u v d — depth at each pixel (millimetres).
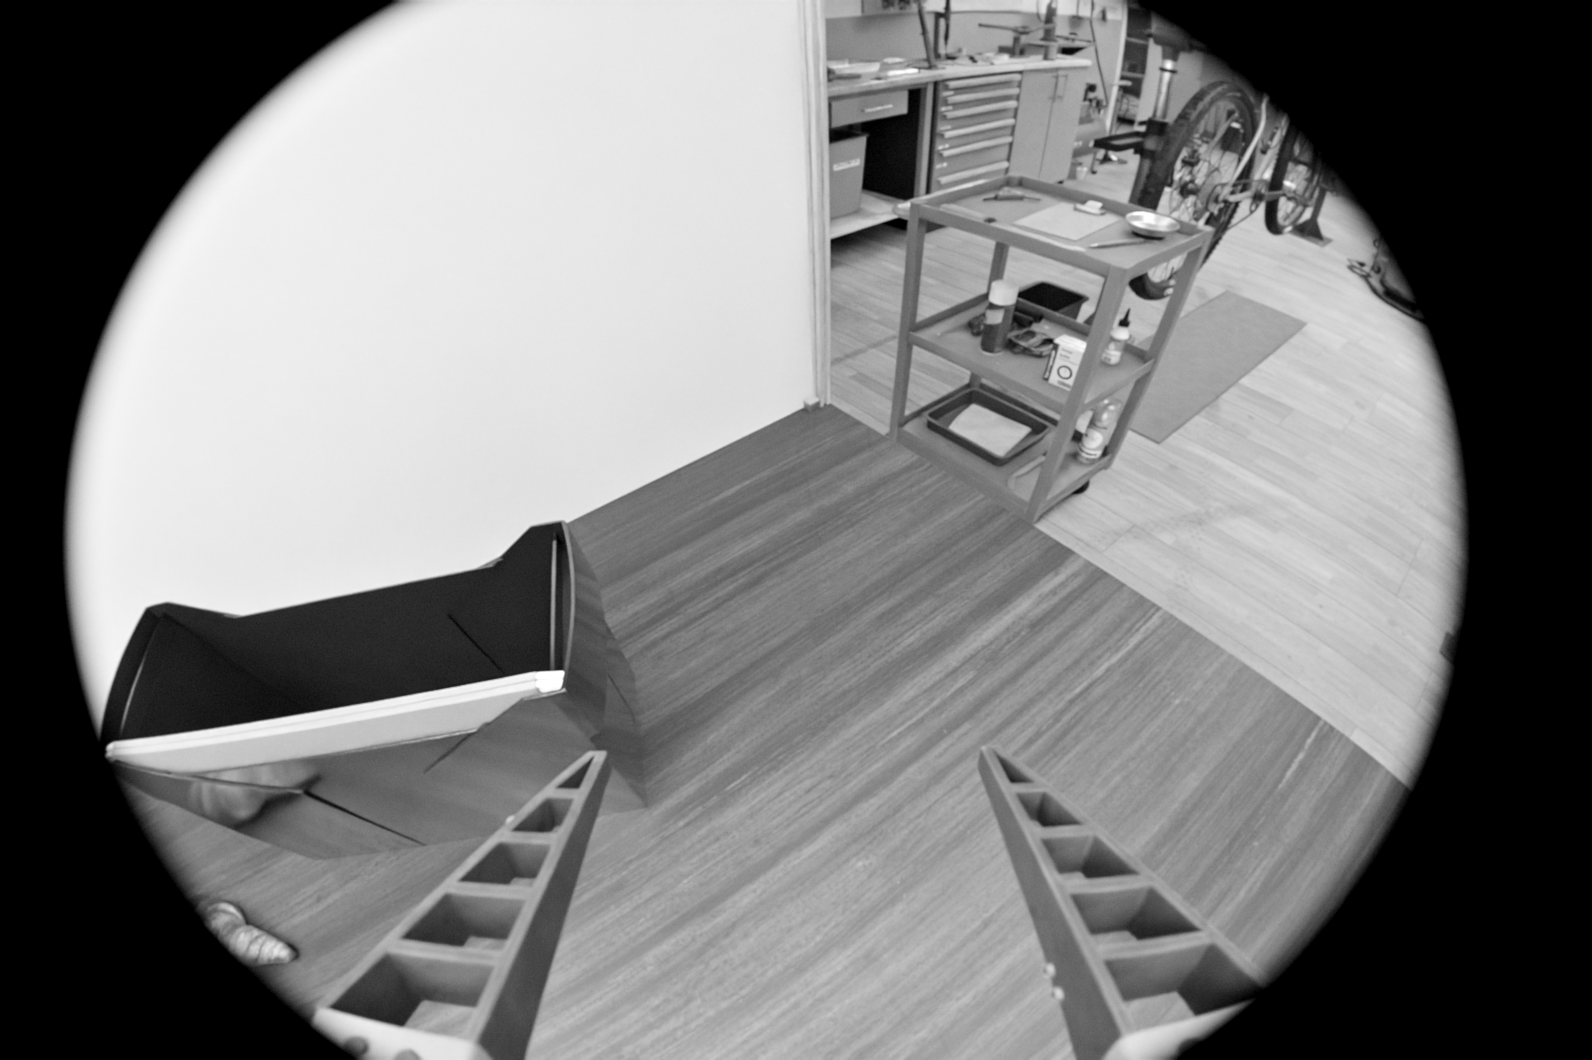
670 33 487
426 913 101
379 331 513
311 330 476
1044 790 132
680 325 707
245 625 446
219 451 485
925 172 2864
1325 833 450
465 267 524
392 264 484
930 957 432
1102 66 3821
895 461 831
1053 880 106
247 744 331
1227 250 3008
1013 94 2900
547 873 112
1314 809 467
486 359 593
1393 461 1789
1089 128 3682
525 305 582
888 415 2122
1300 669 1324
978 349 1486
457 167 466
